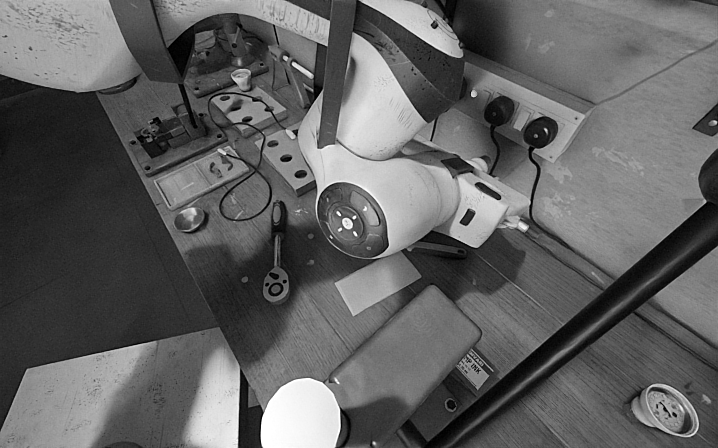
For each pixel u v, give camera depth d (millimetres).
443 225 344
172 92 988
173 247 1584
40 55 164
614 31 388
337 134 265
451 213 321
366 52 209
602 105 441
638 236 499
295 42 1041
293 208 681
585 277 563
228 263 599
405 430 199
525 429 428
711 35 328
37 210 1755
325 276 578
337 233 253
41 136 2179
